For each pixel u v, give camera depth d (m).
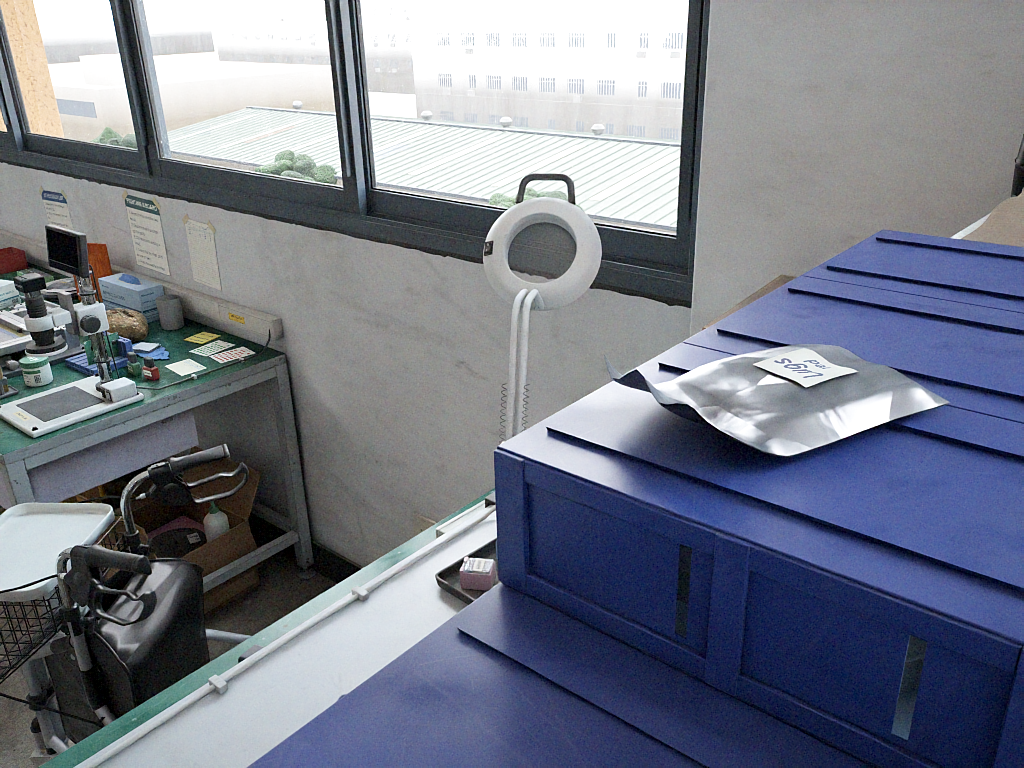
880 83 1.201
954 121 1.158
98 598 1.493
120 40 2.608
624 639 0.268
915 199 1.220
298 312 2.467
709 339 0.360
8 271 3.412
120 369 2.466
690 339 0.361
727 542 0.230
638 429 0.287
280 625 1.367
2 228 3.647
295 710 0.735
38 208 3.357
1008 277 0.426
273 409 2.724
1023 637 0.191
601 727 0.239
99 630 1.633
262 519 2.979
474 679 0.257
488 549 0.929
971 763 0.208
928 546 0.220
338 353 2.407
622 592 0.265
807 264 1.350
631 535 0.255
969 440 0.270
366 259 2.200
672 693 0.250
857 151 1.249
